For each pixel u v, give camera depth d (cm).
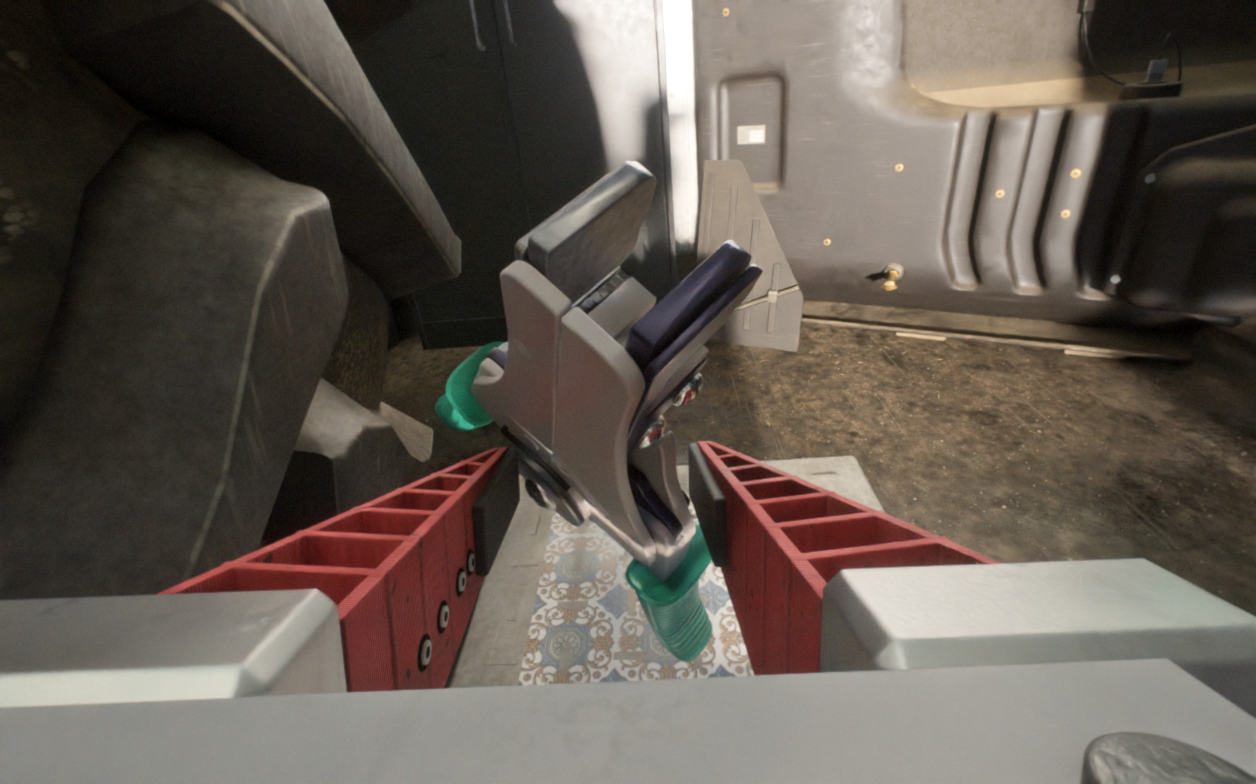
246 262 24.5
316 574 5.7
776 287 176.1
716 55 166.7
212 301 23.6
